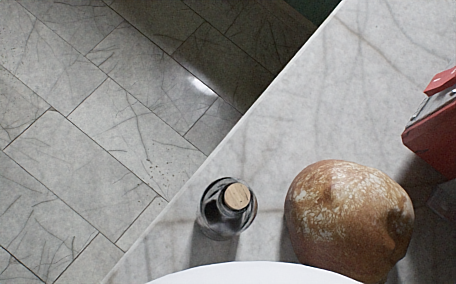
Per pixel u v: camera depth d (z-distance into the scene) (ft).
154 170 3.810
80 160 3.735
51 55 3.969
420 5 1.374
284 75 1.229
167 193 3.769
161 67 4.107
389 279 1.105
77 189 3.661
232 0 4.444
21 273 3.416
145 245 1.036
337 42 1.288
